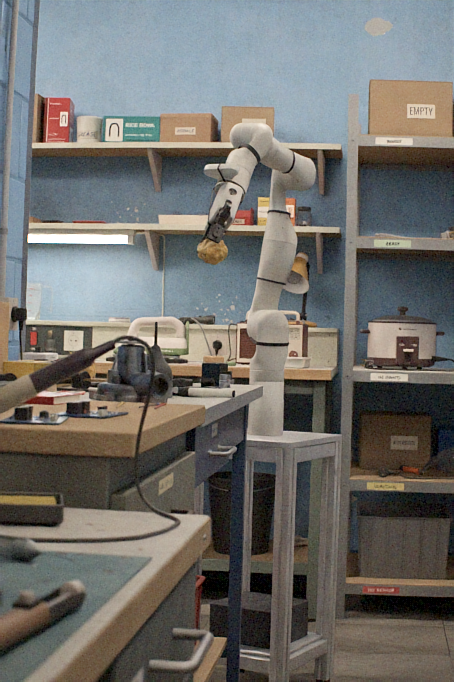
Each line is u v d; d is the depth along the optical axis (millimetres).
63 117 4619
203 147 4483
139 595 871
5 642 661
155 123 4566
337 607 4067
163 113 4554
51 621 734
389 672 3395
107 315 4781
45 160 4815
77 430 1307
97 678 803
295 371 3987
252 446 3046
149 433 1388
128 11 4774
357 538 4656
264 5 4705
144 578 915
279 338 3161
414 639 3784
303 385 4024
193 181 4739
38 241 4605
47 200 4814
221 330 4523
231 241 4720
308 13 4683
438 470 4367
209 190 4731
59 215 4807
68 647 700
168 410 1687
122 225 4521
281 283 3207
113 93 4781
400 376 4045
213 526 4370
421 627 3948
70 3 4805
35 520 1134
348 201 4066
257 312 3200
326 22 4674
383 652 3620
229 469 4719
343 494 4066
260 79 4706
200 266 4735
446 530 4120
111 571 924
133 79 4771
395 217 4640
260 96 4706
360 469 4359
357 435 4657
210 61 4732
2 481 1321
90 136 4600
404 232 4635
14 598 815
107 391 2020
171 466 1617
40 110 4633
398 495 4636
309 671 3398
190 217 4542
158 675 972
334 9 4670
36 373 1169
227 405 2176
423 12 4625
